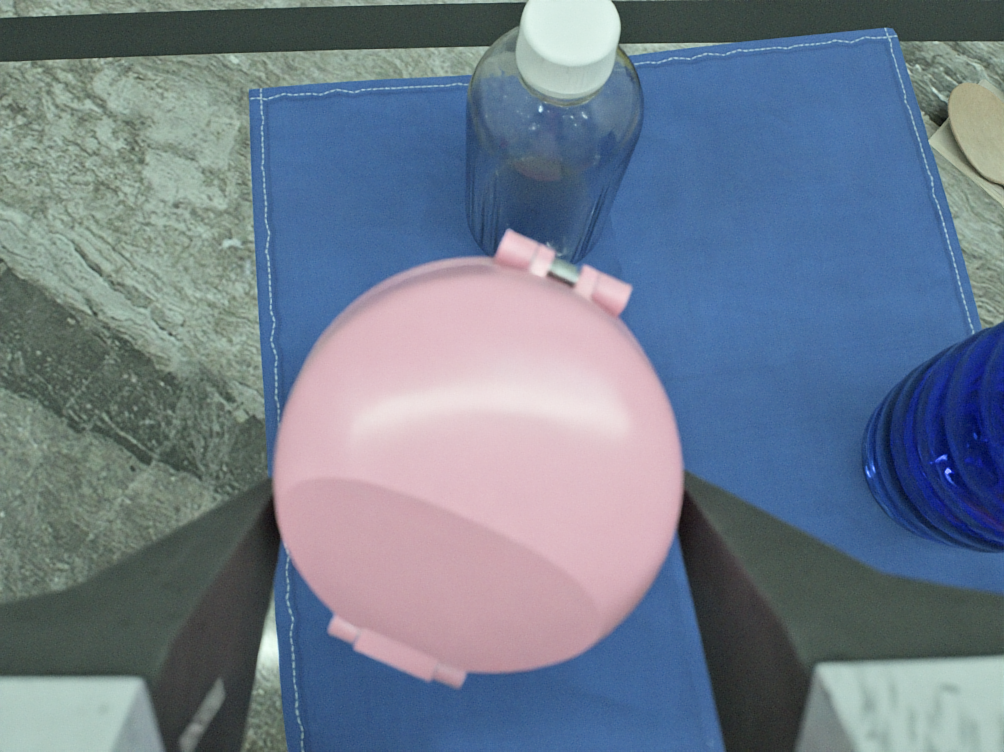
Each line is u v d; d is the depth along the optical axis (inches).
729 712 4.37
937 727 2.96
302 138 15.02
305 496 4.53
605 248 14.70
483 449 4.37
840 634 3.51
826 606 3.72
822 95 15.64
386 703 12.71
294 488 4.52
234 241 14.52
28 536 13.16
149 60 15.36
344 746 12.53
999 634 3.50
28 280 14.21
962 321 14.60
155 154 14.88
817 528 13.61
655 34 15.87
